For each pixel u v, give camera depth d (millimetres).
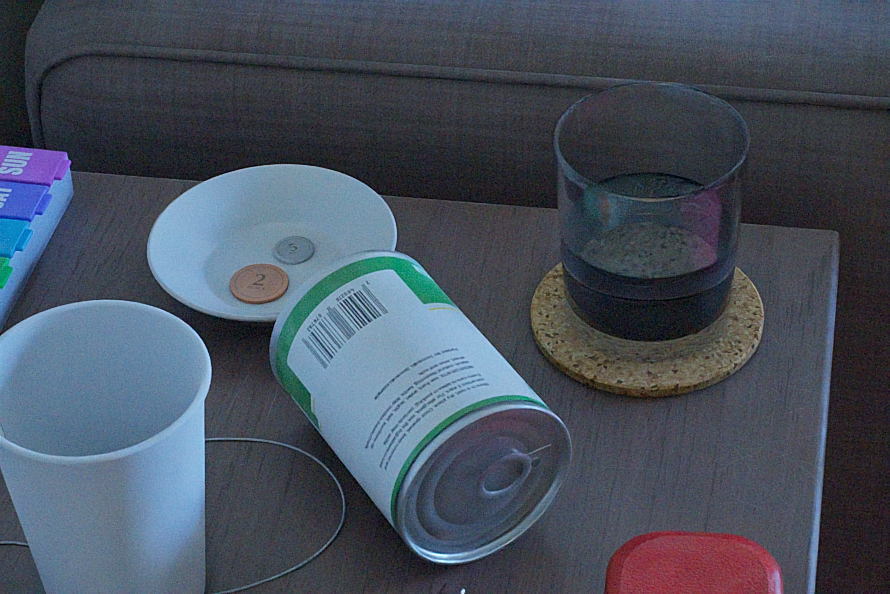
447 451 873
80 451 901
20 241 1036
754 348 996
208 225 1057
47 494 824
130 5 1138
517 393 883
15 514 942
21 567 920
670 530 921
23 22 1299
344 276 932
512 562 912
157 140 1143
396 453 876
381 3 1127
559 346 998
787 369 990
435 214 1080
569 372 989
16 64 1293
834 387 1167
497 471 894
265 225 1065
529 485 908
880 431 1182
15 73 1293
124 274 1055
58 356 875
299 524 932
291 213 1067
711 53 1090
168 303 1039
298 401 940
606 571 859
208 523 934
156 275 1015
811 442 956
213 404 987
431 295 930
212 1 1134
